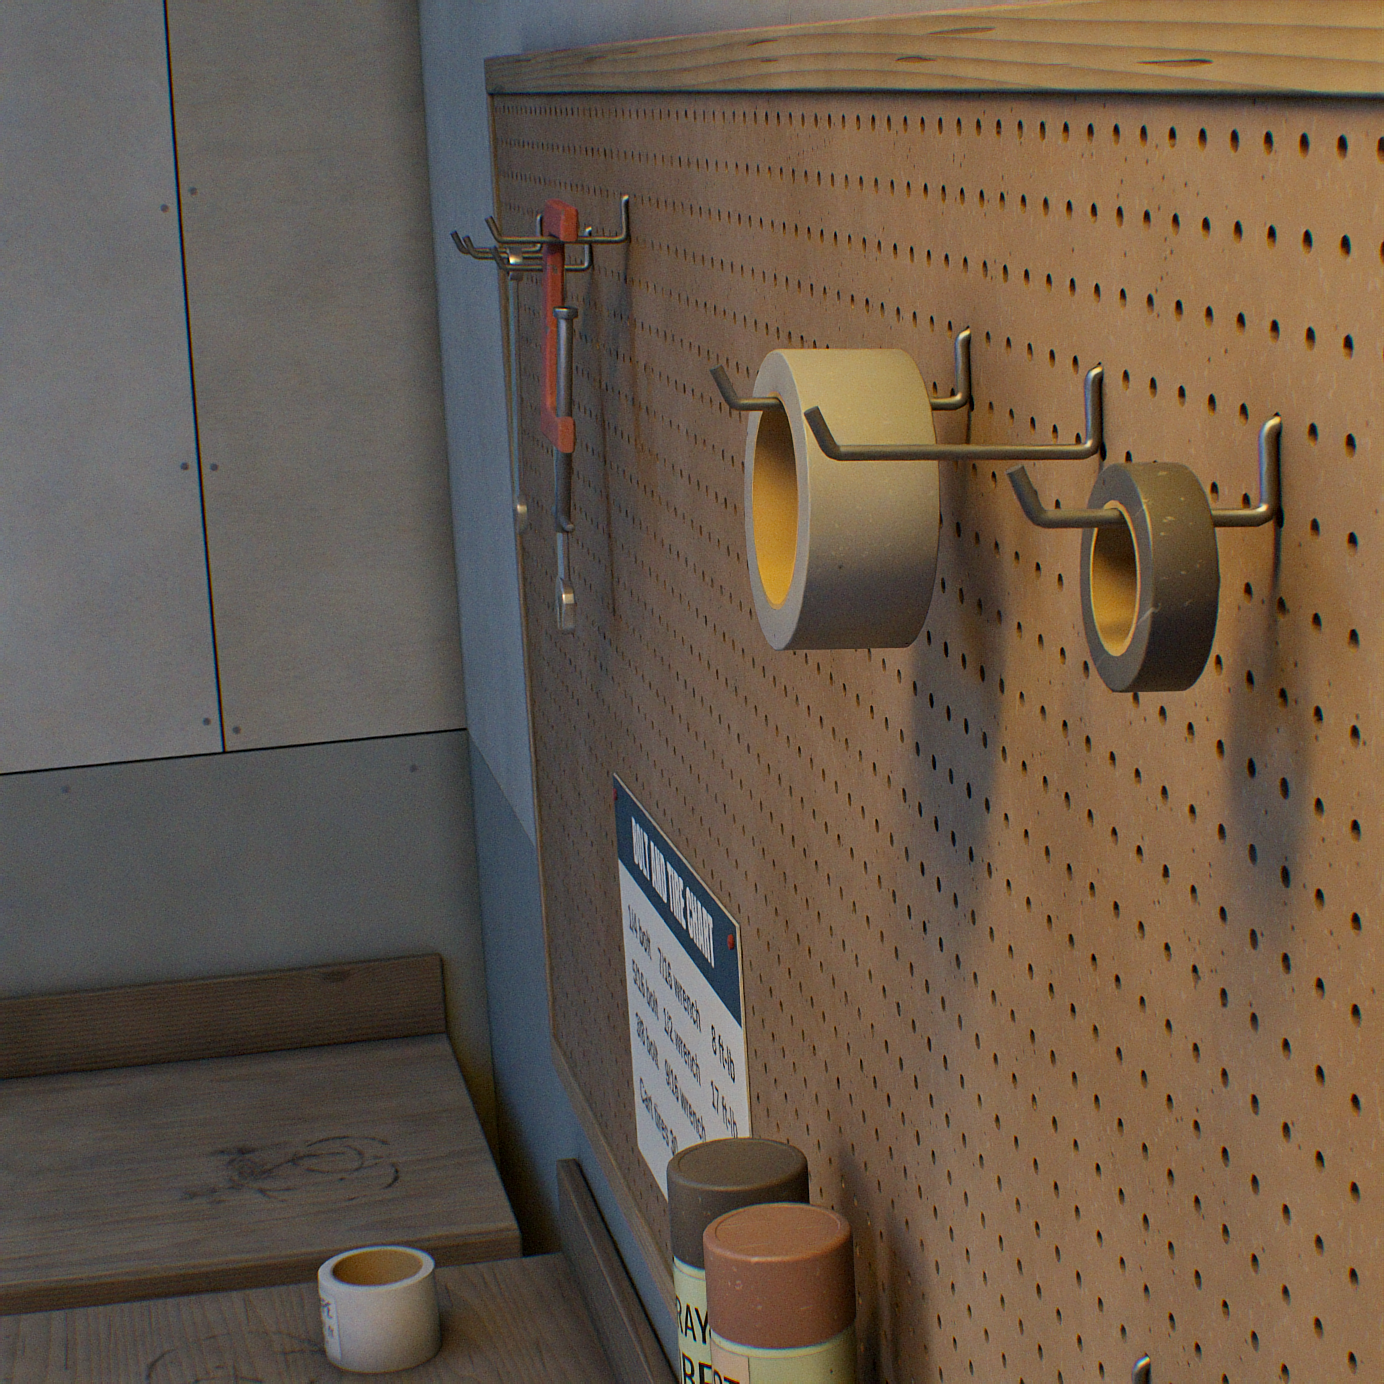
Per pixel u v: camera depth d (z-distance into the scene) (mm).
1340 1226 817
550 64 2042
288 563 3264
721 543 1616
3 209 3129
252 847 3317
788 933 1537
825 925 1447
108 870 3288
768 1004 1607
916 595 1070
